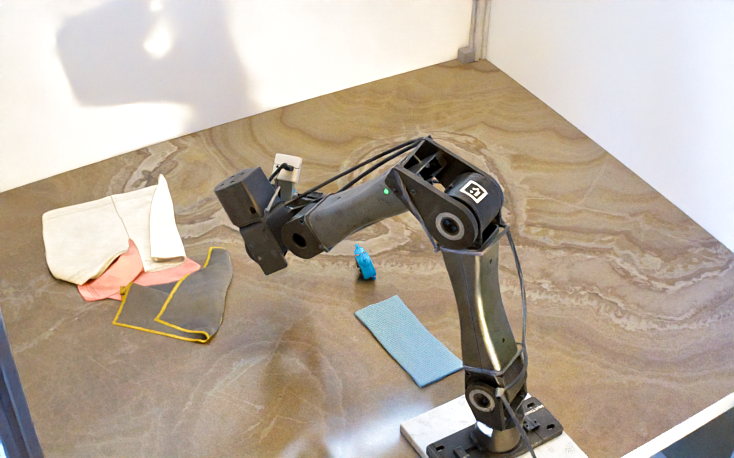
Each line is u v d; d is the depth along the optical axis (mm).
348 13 2024
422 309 1622
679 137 1790
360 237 1757
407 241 1752
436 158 1202
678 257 1739
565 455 1376
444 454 1363
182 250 1688
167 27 1824
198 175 1884
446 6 2147
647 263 1725
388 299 1629
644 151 1888
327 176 1891
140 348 1535
